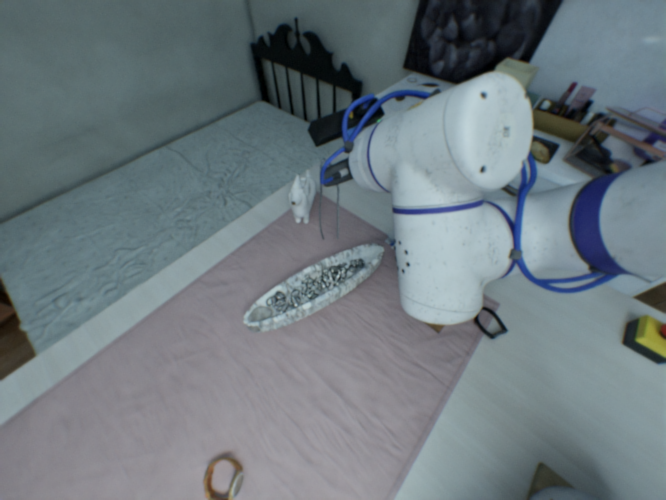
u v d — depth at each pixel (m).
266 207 0.862
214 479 0.467
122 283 1.149
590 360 0.579
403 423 0.513
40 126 1.333
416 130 0.251
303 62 1.663
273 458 0.484
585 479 0.464
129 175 1.585
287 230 0.802
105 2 1.278
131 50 1.438
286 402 0.536
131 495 0.456
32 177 1.410
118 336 0.619
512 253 0.284
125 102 1.537
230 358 0.587
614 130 0.676
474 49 1.010
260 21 1.766
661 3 0.728
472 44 1.006
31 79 1.232
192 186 1.523
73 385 0.558
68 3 1.197
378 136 0.307
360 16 1.324
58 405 0.536
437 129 0.229
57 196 1.531
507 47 0.947
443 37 1.053
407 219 0.289
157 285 0.697
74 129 1.434
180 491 0.458
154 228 1.339
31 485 0.465
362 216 0.835
